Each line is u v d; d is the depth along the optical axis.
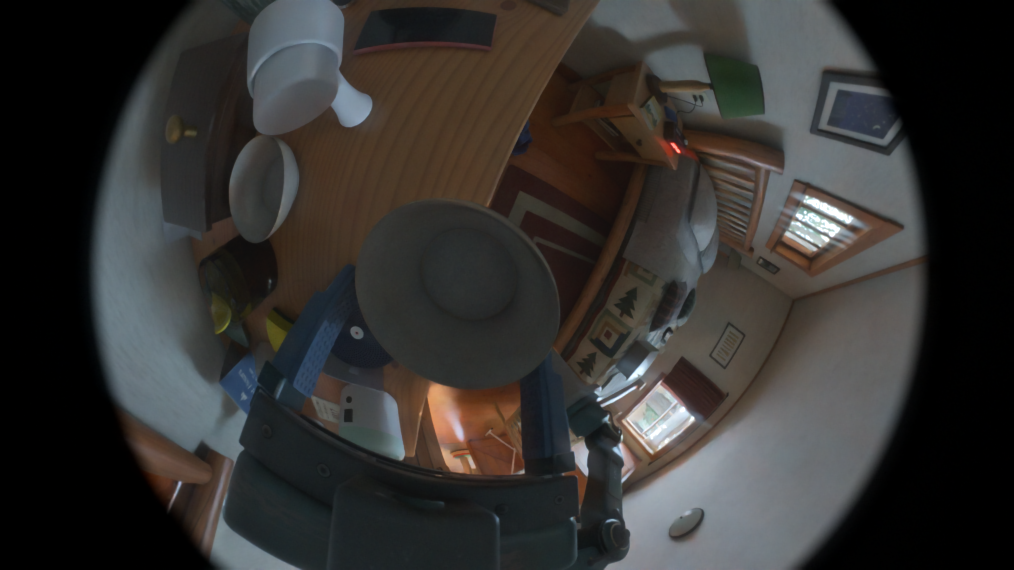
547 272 0.074
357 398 0.192
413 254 0.114
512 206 1.130
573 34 0.122
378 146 0.134
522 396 0.092
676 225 0.853
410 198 0.170
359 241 0.163
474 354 0.120
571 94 0.924
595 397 0.445
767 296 0.966
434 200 0.066
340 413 0.162
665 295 0.990
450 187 0.182
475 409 1.904
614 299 1.122
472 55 0.118
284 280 0.126
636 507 0.703
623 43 0.339
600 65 0.590
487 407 1.969
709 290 2.030
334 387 0.206
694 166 0.733
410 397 0.277
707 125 0.477
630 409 2.605
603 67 0.595
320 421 0.213
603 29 0.304
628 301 1.032
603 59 0.527
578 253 1.478
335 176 0.125
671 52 0.222
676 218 0.851
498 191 1.064
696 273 1.426
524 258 0.103
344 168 0.127
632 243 1.067
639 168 0.986
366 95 0.095
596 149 1.173
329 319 0.059
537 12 0.090
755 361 0.898
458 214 0.095
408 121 0.135
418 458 0.878
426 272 0.126
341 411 0.165
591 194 1.313
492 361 0.113
